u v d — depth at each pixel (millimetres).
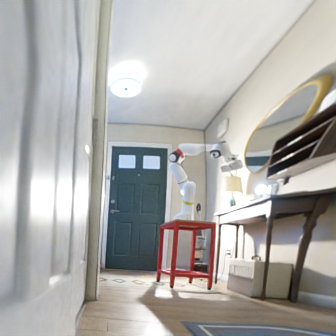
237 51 2427
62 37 364
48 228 339
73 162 555
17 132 218
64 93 387
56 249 411
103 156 1374
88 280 1437
